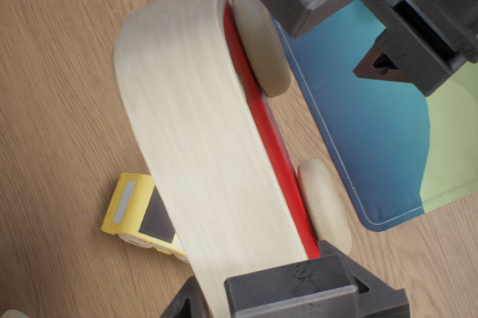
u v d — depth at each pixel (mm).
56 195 847
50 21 876
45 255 838
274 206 480
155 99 470
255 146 472
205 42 470
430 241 839
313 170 562
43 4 878
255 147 472
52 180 850
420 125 856
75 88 864
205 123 469
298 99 861
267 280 362
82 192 848
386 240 839
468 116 857
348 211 844
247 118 468
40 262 837
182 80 468
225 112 467
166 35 481
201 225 484
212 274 492
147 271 835
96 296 831
